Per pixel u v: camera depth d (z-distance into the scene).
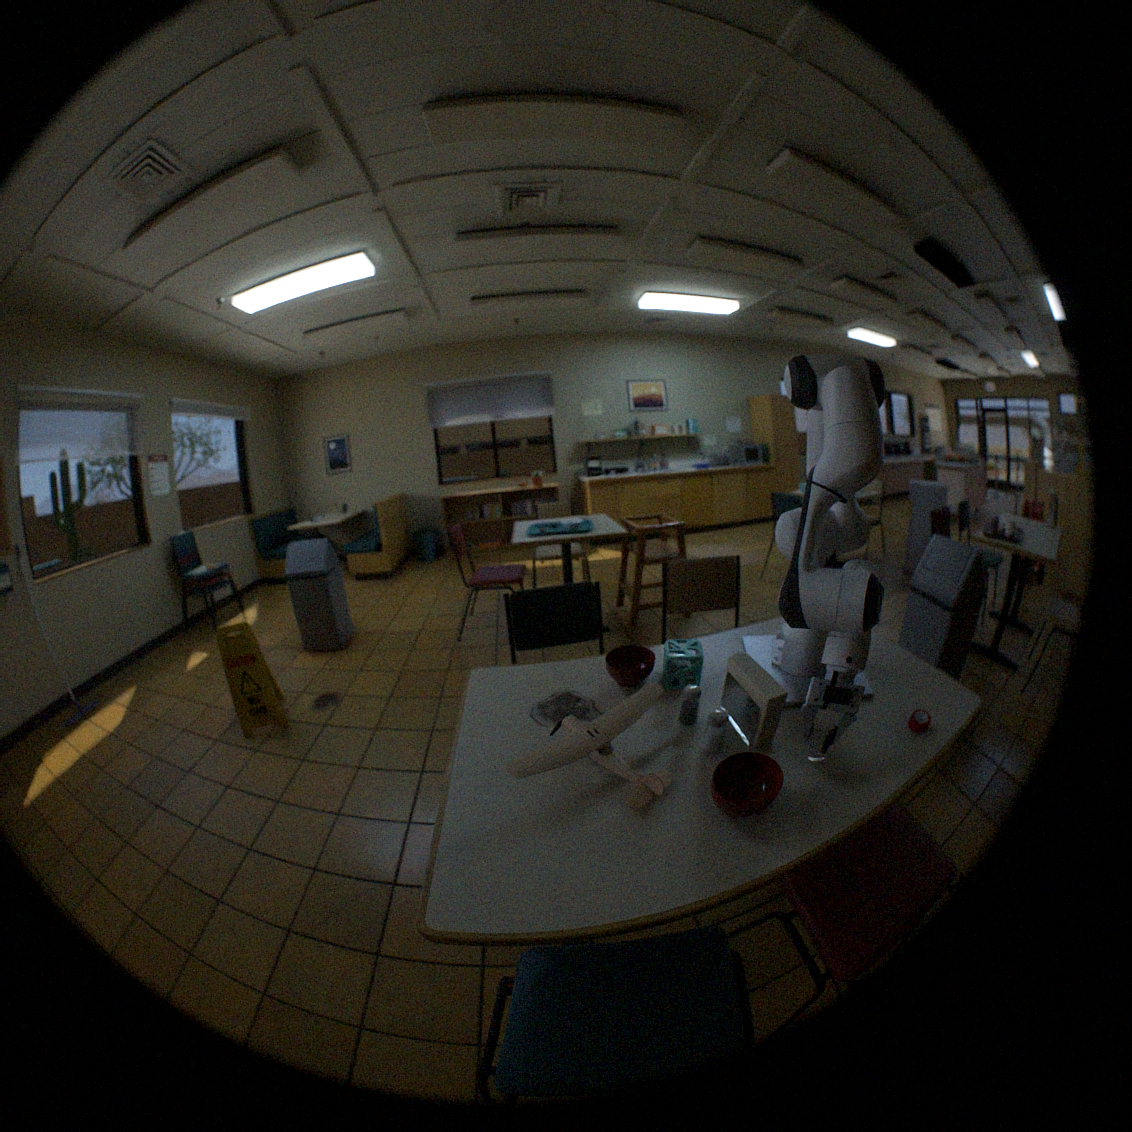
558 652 2.416
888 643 0.600
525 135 1.206
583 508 5.360
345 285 2.807
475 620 3.087
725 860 0.297
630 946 0.320
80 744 0.913
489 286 3.347
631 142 1.205
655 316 4.374
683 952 0.266
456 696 2.021
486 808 0.500
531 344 5.133
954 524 2.670
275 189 1.238
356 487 5.448
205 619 3.230
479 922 0.277
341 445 5.348
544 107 0.997
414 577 4.454
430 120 1.040
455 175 1.584
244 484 4.505
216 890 0.544
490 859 0.391
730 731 0.568
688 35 0.422
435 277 3.001
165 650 2.418
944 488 1.695
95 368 1.785
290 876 0.738
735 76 0.576
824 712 0.505
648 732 0.635
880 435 0.354
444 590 3.906
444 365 5.189
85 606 1.667
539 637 1.351
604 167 1.545
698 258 2.482
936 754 0.221
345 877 0.794
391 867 0.871
